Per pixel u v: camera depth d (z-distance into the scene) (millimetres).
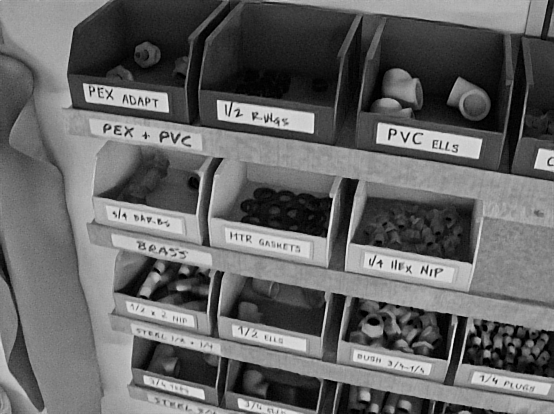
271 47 858
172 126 768
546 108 808
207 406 1103
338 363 959
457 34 783
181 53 896
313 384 1149
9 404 1634
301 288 1051
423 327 983
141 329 1018
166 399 1124
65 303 1240
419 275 816
